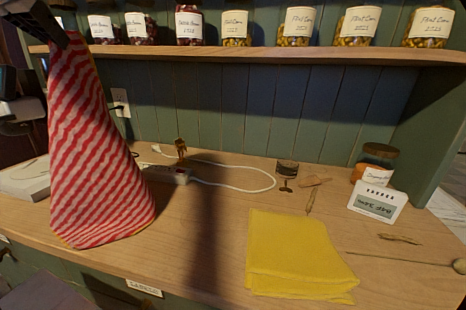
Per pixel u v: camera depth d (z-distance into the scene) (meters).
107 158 0.289
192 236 0.332
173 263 0.284
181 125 0.701
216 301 0.248
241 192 0.462
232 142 0.677
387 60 0.362
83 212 0.315
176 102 0.667
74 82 0.250
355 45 0.382
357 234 0.352
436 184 0.398
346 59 0.371
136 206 0.337
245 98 0.600
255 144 0.658
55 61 0.233
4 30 0.995
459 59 0.309
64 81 0.242
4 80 0.345
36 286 0.259
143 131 0.757
